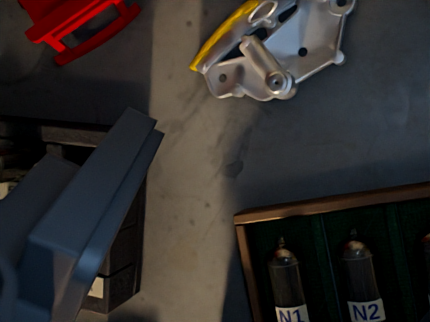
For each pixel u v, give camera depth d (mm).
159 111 325
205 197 320
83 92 343
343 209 270
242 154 309
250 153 307
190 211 324
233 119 309
